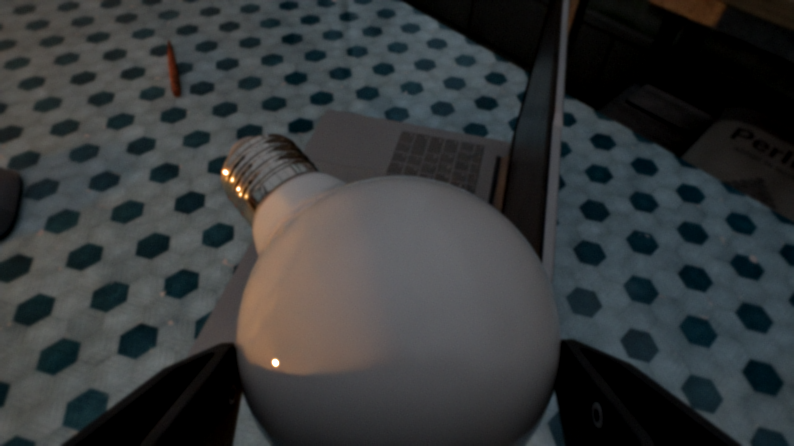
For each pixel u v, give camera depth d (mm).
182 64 706
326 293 94
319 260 98
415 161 576
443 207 106
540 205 240
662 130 1159
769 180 935
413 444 91
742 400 423
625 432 86
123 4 807
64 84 664
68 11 785
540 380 102
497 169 580
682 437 99
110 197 539
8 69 680
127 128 612
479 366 92
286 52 737
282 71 706
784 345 459
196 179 562
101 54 713
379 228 100
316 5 834
